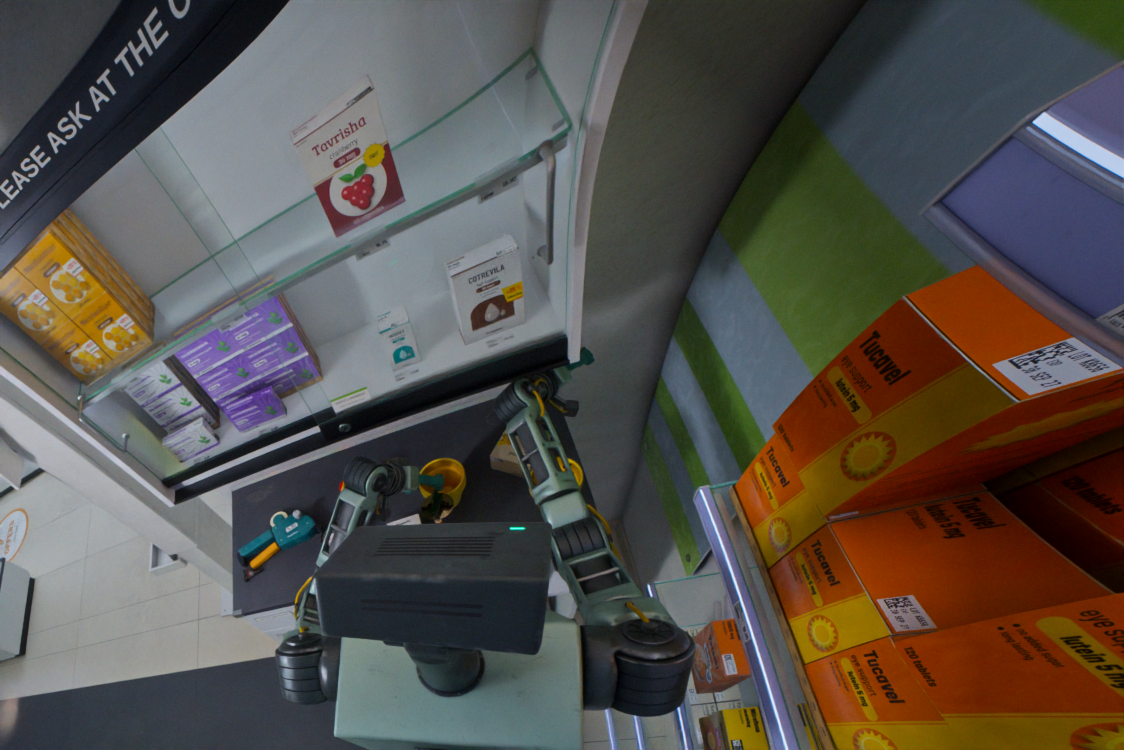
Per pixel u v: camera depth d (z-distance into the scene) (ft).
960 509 0.939
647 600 1.684
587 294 2.465
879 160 1.469
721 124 1.755
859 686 1.024
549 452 2.395
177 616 8.870
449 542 1.311
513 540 1.209
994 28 1.330
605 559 2.117
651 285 2.335
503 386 3.298
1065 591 0.864
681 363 2.510
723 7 1.543
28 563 12.626
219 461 3.412
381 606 1.310
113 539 10.620
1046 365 0.756
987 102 1.317
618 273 2.306
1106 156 0.662
